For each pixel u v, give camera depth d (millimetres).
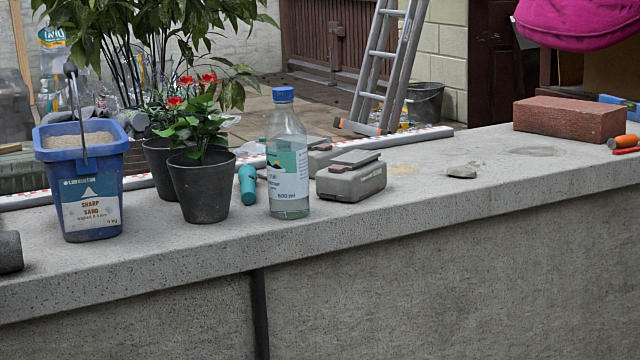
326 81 7952
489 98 4655
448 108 6049
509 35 4550
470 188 1419
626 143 1624
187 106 1278
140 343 1240
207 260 1221
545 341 1634
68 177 1190
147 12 4760
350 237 1326
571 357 1679
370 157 1404
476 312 1533
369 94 5436
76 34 4126
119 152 1198
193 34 4972
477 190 1423
